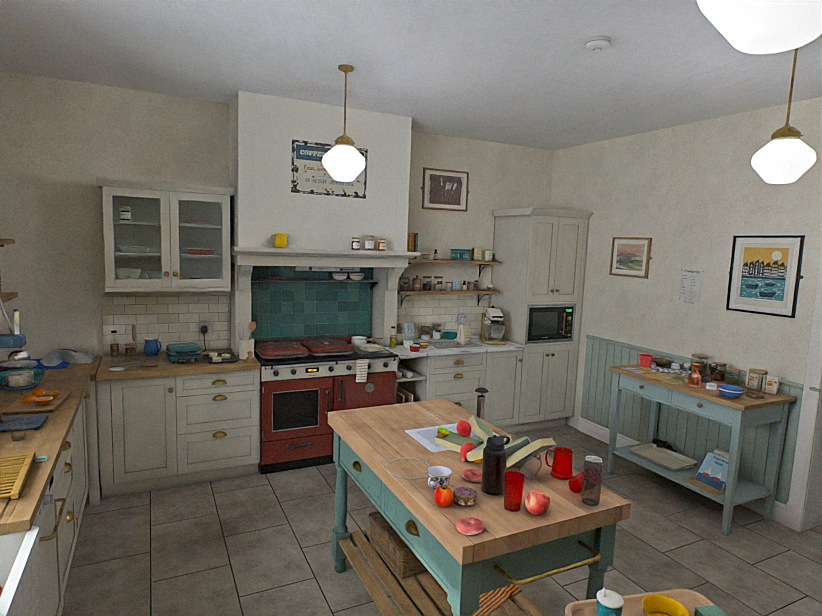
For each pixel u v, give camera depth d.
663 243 4.490
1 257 3.665
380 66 3.159
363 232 4.341
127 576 2.841
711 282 4.113
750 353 3.856
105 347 4.011
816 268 3.463
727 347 4.009
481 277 5.467
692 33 2.515
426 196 5.055
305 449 4.159
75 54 3.152
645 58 2.863
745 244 3.865
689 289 4.279
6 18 2.649
